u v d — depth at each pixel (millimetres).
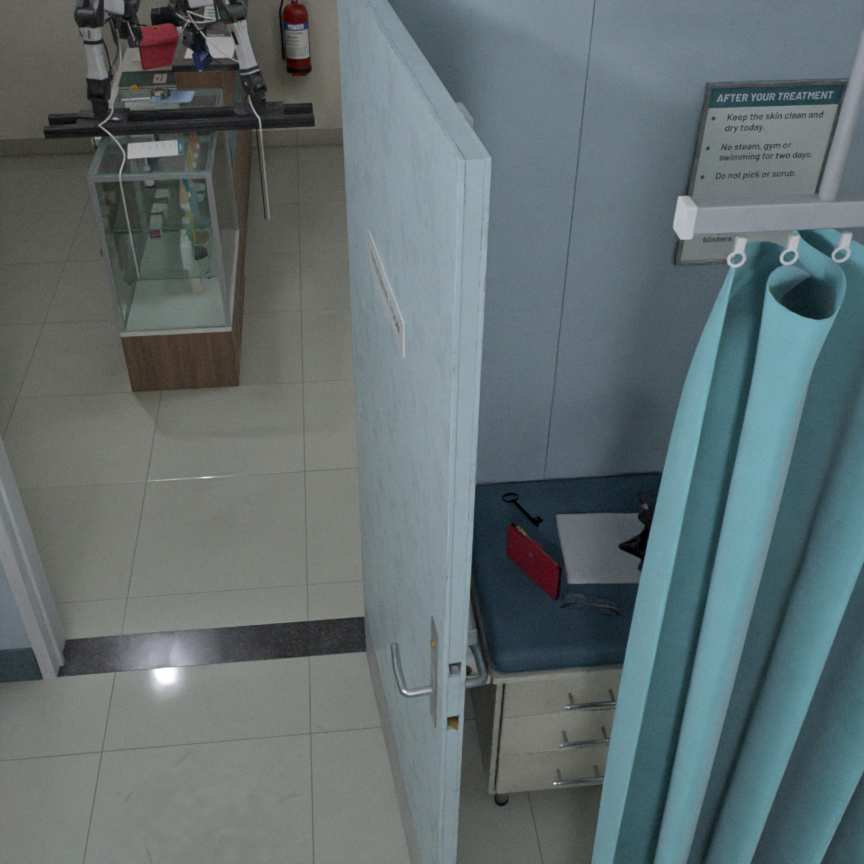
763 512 1072
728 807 1524
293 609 3349
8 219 5575
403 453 1864
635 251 2414
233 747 2930
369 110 1747
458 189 1178
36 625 2962
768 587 1357
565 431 2738
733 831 1518
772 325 963
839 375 1121
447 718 1833
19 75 5987
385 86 1563
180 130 4015
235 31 3918
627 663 1456
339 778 2853
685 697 1452
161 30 5244
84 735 2957
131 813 2762
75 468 3908
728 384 1116
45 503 3748
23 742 2936
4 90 6031
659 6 2063
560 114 2182
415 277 1517
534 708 2465
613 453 2807
